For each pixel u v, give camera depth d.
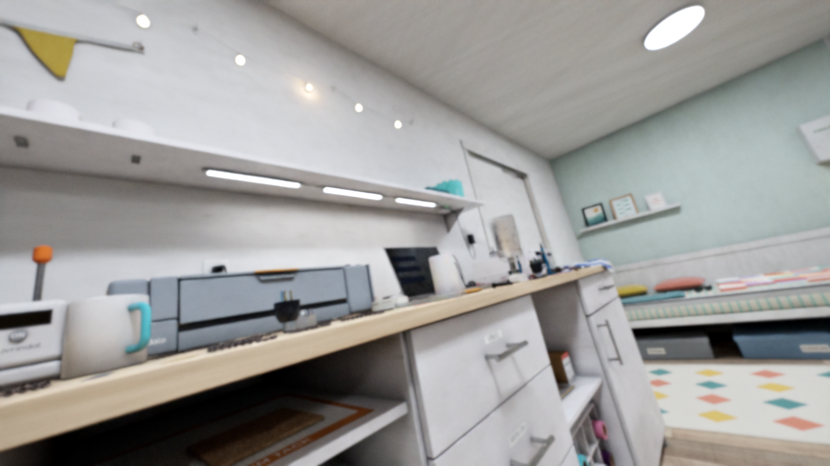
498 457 0.544
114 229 0.798
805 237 2.581
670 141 3.279
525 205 3.149
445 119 2.354
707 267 3.002
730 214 2.934
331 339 0.370
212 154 0.805
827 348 1.954
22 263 0.672
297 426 0.442
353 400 0.540
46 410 0.208
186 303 0.561
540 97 2.634
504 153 3.035
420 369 0.481
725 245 2.948
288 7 1.469
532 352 0.752
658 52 2.347
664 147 3.313
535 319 0.820
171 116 0.981
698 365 2.247
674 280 2.889
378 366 0.532
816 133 2.518
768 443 1.298
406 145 1.868
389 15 1.611
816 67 2.612
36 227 0.703
